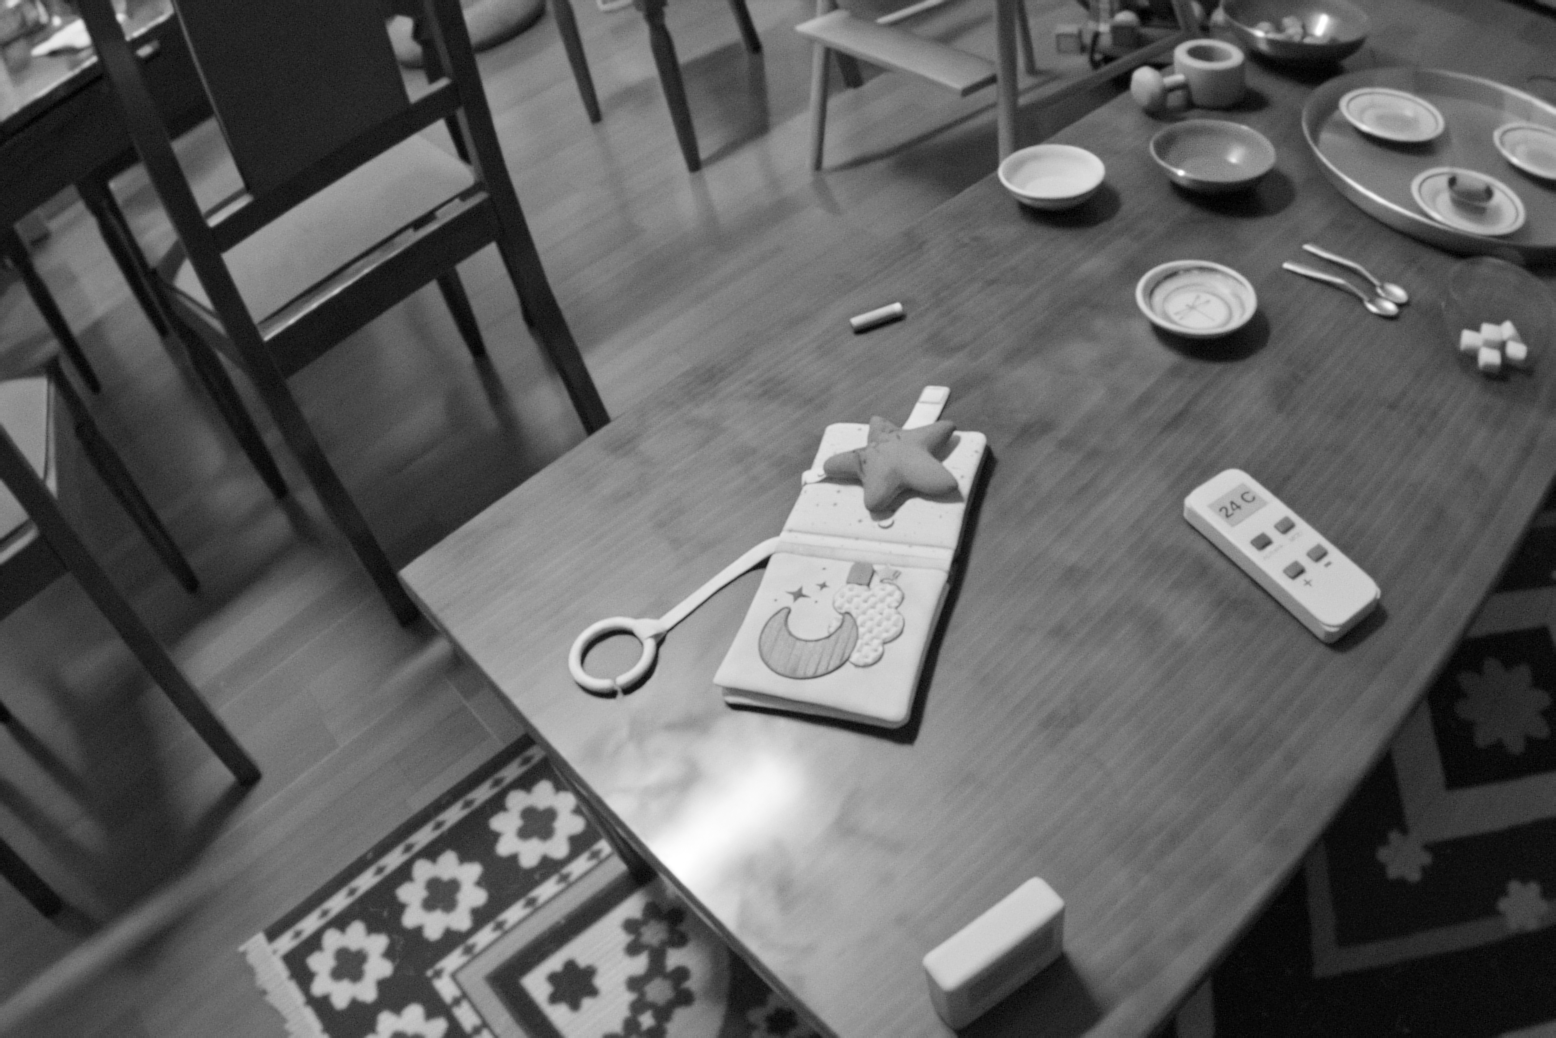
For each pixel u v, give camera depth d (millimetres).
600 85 2527
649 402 922
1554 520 1191
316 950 1121
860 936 583
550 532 840
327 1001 1075
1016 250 976
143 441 1902
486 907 1137
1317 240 918
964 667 691
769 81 2363
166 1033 1076
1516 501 682
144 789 1332
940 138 2055
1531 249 829
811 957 580
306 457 1280
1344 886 966
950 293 949
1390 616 647
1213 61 1116
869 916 590
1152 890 566
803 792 652
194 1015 1090
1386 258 885
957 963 500
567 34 2215
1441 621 635
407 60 2876
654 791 671
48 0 1340
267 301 1206
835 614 714
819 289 986
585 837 1179
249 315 1152
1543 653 1075
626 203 2093
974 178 1935
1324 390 791
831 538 761
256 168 1065
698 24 2691
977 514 774
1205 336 825
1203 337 831
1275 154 960
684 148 2086
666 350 1745
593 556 814
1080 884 578
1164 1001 521
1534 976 841
